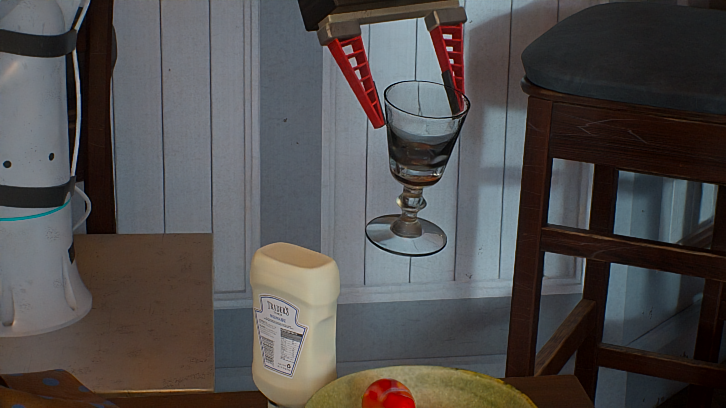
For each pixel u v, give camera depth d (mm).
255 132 2817
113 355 1791
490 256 2967
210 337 1836
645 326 3096
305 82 2798
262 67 2779
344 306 2938
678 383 3212
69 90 2249
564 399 1490
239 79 2798
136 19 2741
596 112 2317
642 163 2313
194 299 1927
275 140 2822
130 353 1796
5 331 1826
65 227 1852
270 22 2756
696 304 3230
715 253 2312
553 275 2996
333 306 1385
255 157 2831
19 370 1755
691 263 2323
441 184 2910
